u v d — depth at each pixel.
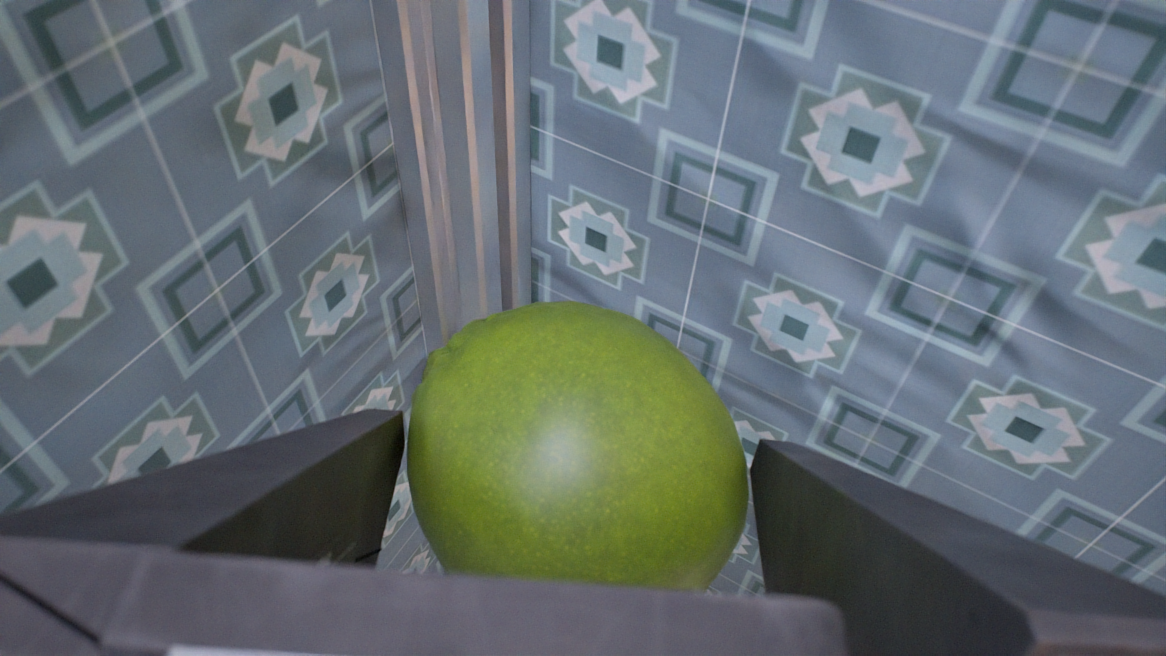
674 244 0.261
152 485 0.088
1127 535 0.245
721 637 0.061
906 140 0.198
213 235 0.202
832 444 0.285
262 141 0.204
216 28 0.178
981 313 0.220
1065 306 0.206
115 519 0.075
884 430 0.268
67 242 0.168
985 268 0.210
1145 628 0.069
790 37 0.196
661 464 0.146
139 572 0.061
